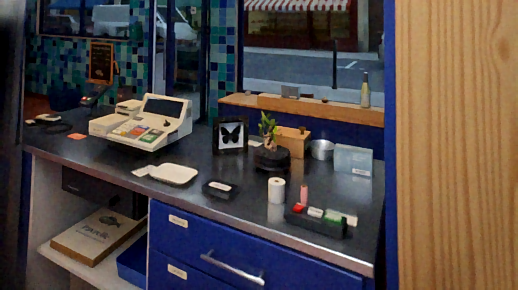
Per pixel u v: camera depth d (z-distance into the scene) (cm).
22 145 146.0
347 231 88.8
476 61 72.5
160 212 106.9
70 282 142.3
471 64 72.9
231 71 396.8
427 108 76.4
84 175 127.3
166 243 105.2
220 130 141.1
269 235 89.6
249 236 92.0
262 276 87.3
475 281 70.9
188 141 152.9
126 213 116.0
